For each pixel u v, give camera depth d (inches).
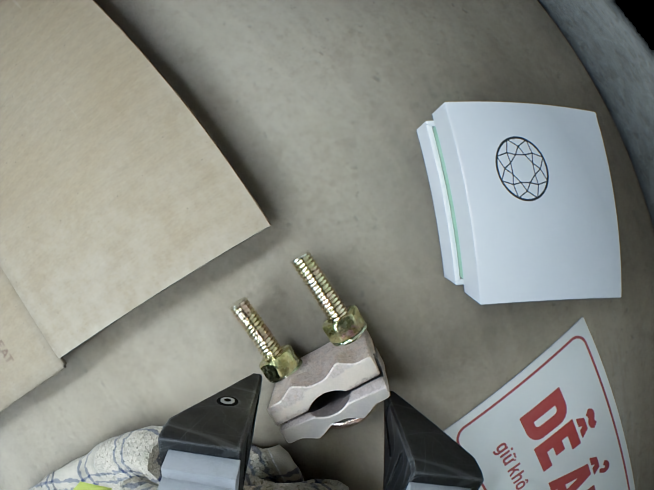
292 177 5.77
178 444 5.16
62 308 7.61
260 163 5.87
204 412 5.73
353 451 7.25
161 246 6.44
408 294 5.78
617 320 3.97
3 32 5.54
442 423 6.31
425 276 5.54
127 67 5.27
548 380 5.05
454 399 6.06
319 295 5.80
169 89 5.25
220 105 5.65
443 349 5.85
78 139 6.11
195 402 8.17
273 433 7.78
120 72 5.34
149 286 6.81
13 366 8.70
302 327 6.75
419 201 5.09
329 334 6.02
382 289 5.93
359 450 7.20
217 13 4.85
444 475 4.15
